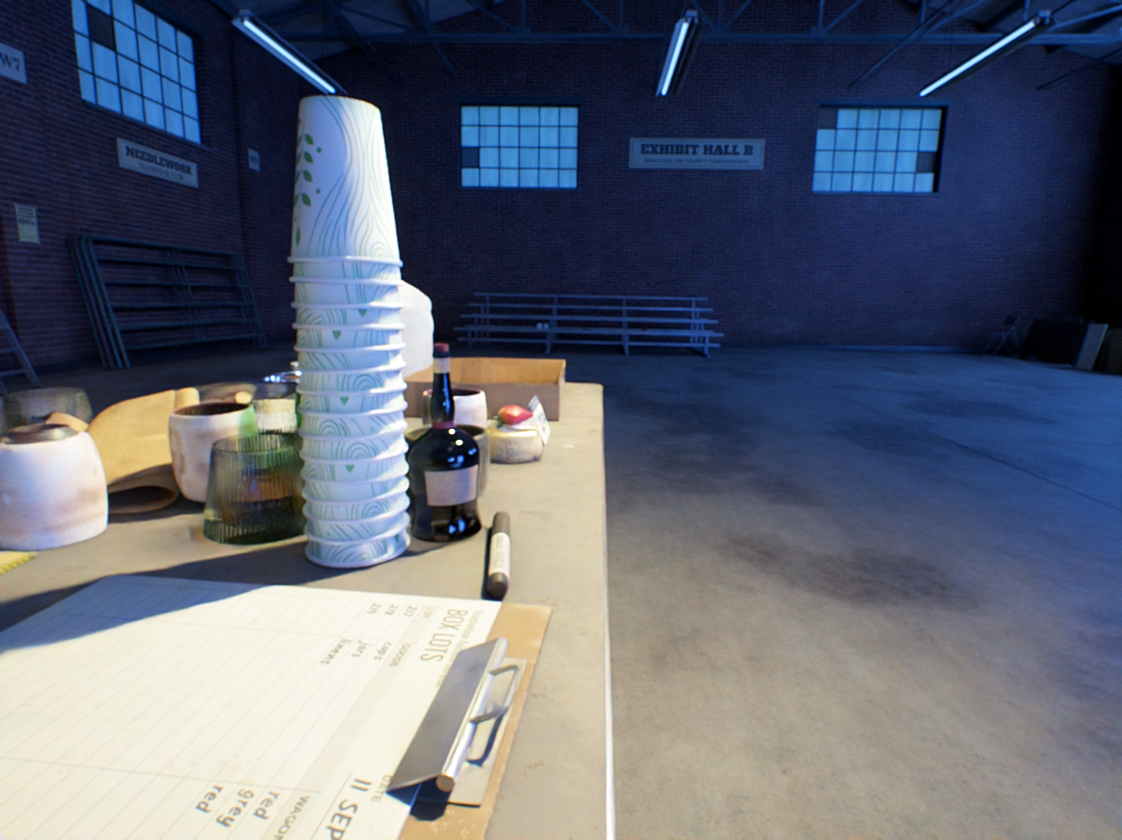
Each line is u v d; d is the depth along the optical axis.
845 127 11.823
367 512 0.457
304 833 0.227
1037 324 11.094
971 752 1.300
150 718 0.287
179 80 8.901
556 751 0.278
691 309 11.356
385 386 0.452
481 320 11.695
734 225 12.086
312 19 10.589
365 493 0.453
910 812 1.144
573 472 0.723
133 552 0.479
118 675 0.318
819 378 7.717
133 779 0.251
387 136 12.139
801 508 2.826
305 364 0.439
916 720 1.398
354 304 0.426
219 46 9.553
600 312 12.514
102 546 0.489
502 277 12.494
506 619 0.385
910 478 3.349
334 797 0.244
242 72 10.014
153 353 8.309
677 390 6.445
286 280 11.785
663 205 12.095
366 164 0.425
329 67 11.972
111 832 0.226
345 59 11.926
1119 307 11.214
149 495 0.607
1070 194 11.674
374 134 0.431
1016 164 11.630
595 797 0.252
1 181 6.055
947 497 3.029
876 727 1.372
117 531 0.520
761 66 11.570
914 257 12.016
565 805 0.248
